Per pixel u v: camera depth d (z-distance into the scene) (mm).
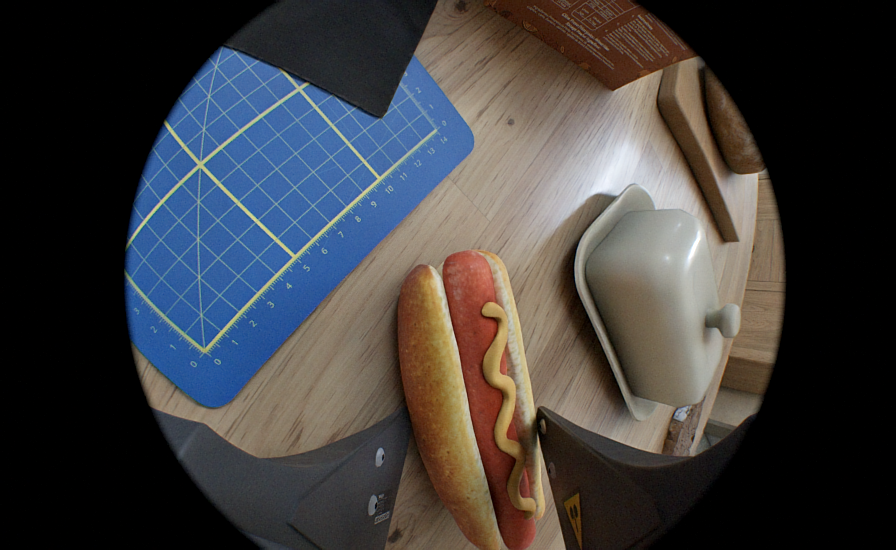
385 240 133
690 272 160
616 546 55
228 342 102
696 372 180
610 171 214
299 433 118
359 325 129
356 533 71
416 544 147
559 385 195
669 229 170
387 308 135
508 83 164
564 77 187
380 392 135
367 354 132
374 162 126
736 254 392
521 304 175
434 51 140
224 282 101
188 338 95
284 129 108
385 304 135
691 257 160
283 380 115
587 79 199
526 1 146
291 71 106
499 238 165
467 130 148
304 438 119
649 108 245
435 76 141
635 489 51
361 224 125
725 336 166
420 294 100
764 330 1130
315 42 109
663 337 173
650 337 180
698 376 181
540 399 187
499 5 151
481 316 102
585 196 200
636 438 257
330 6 110
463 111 150
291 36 104
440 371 103
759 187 1526
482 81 155
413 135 134
